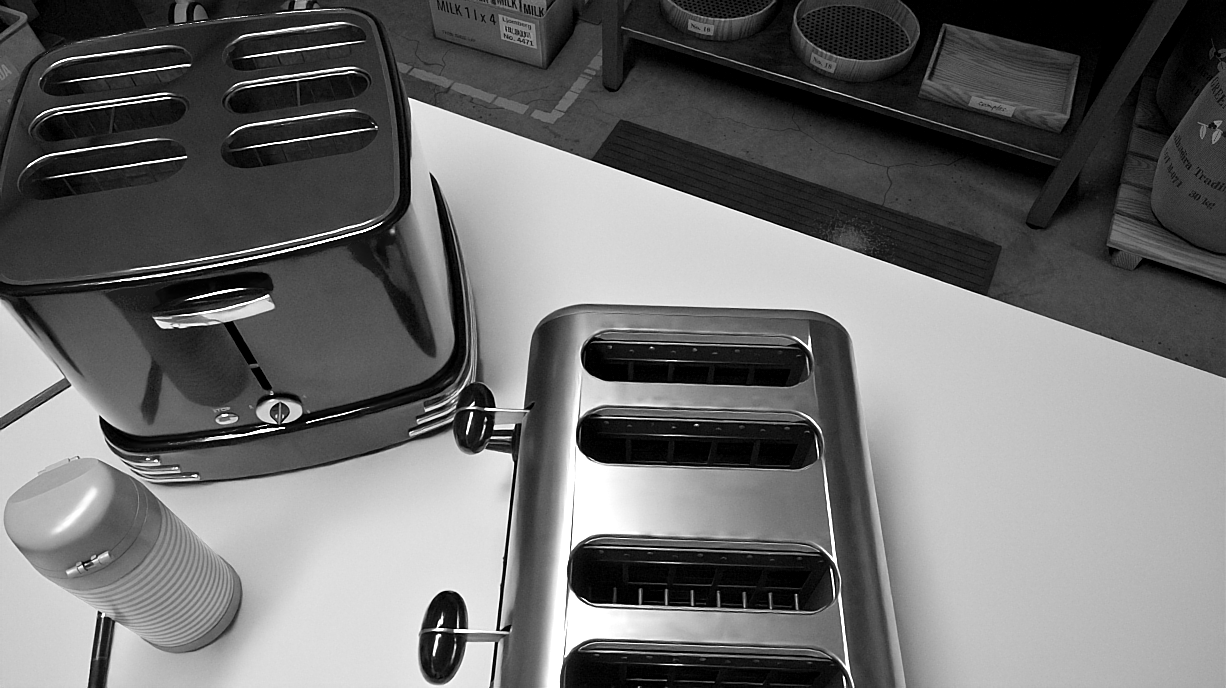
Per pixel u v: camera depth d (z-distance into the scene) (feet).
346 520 2.187
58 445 2.304
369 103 1.949
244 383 1.958
